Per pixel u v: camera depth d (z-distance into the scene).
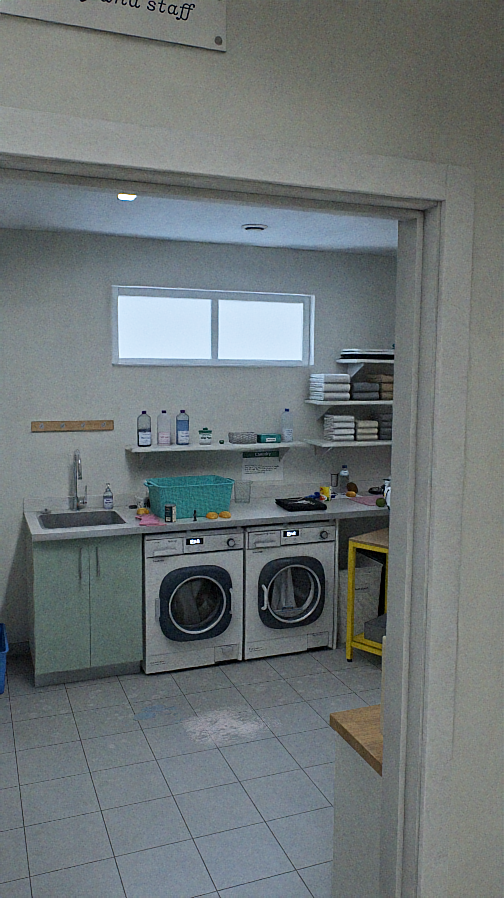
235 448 4.681
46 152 0.850
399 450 1.176
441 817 1.166
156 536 4.157
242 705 3.899
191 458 4.834
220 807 2.997
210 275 4.751
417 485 1.131
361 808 1.782
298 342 5.132
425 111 1.038
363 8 0.987
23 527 4.488
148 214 3.849
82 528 4.032
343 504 4.805
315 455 5.153
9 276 4.309
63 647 4.054
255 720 3.735
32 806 2.992
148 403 4.691
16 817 2.919
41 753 3.400
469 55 1.054
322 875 2.602
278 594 4.605
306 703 3.929
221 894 2.504
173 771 3.259
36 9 0.834
